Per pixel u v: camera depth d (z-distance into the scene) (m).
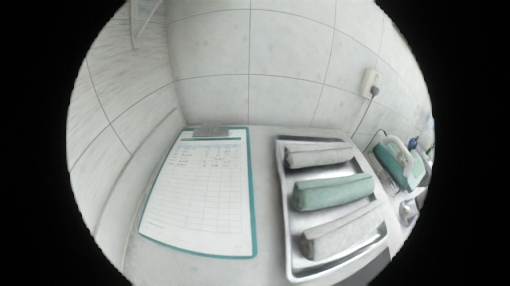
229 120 0.393
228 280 0.078
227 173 0.219
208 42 0.222
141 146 0.174
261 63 0.268
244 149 0.271
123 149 0.131
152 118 0.216
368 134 0.427
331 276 0.063
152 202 0.149
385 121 0.356
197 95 0.326
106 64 0.060
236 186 0.198
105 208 0.062
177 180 0.196
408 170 0.148
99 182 0.068
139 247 0.078
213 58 0.254
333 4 0.113
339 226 0.095
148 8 0.076
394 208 0.153
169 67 0.244
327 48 0.215
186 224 0.135
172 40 0.198
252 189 0.196
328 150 0.209
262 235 0.136
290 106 0.355
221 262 0.100
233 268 0.094
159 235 0.108
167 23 0.158
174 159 0.236
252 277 0.084
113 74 0.082
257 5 0.156
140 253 0.071
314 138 0.288
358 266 0.056
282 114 0.377
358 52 0.194
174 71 0.264
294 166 0.206
